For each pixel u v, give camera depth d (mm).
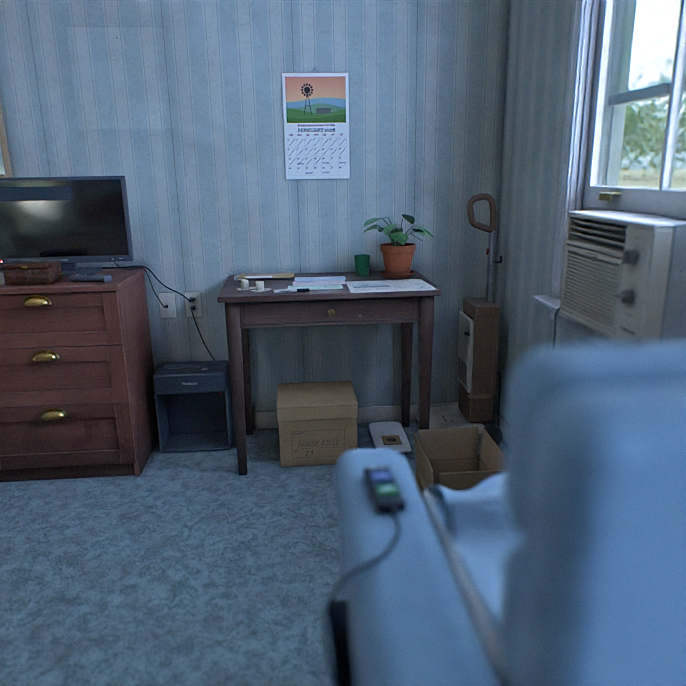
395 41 2578
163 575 1905
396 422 2944
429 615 811
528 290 2491
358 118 2647
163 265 2743
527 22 2397
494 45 2615
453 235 2818
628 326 1572
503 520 1093
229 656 1583
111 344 2352
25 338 2318
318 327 2880
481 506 1097
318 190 2713
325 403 2549
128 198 2654
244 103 2592
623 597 454
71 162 2596
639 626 462
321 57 2570
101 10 2454
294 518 2205
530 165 2421
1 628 1693
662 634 466
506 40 2614
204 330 2838
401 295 2344
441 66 2619
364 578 902
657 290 1489
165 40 2503
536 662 497
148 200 2663
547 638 480
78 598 1808
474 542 1070
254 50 2541
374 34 2564
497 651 835
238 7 2493
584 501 435
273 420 2973
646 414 435
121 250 2523
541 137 2307
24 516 2246
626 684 477
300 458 2583
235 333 2353
